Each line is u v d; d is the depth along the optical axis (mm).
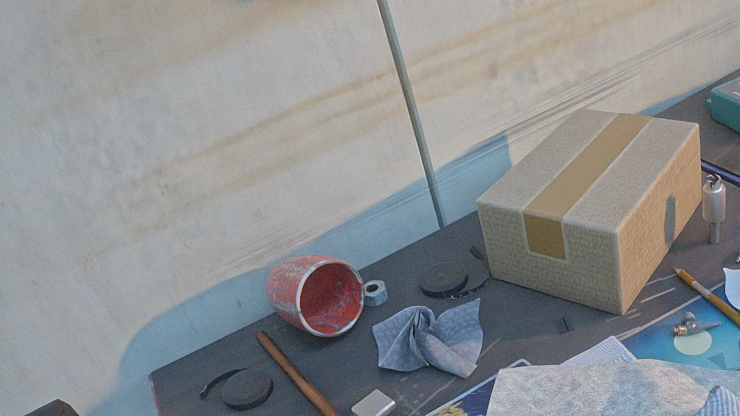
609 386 526
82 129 633
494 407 547
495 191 676
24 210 635
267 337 726
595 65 855
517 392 554
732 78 950
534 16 791
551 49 818
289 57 693
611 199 603
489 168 843
